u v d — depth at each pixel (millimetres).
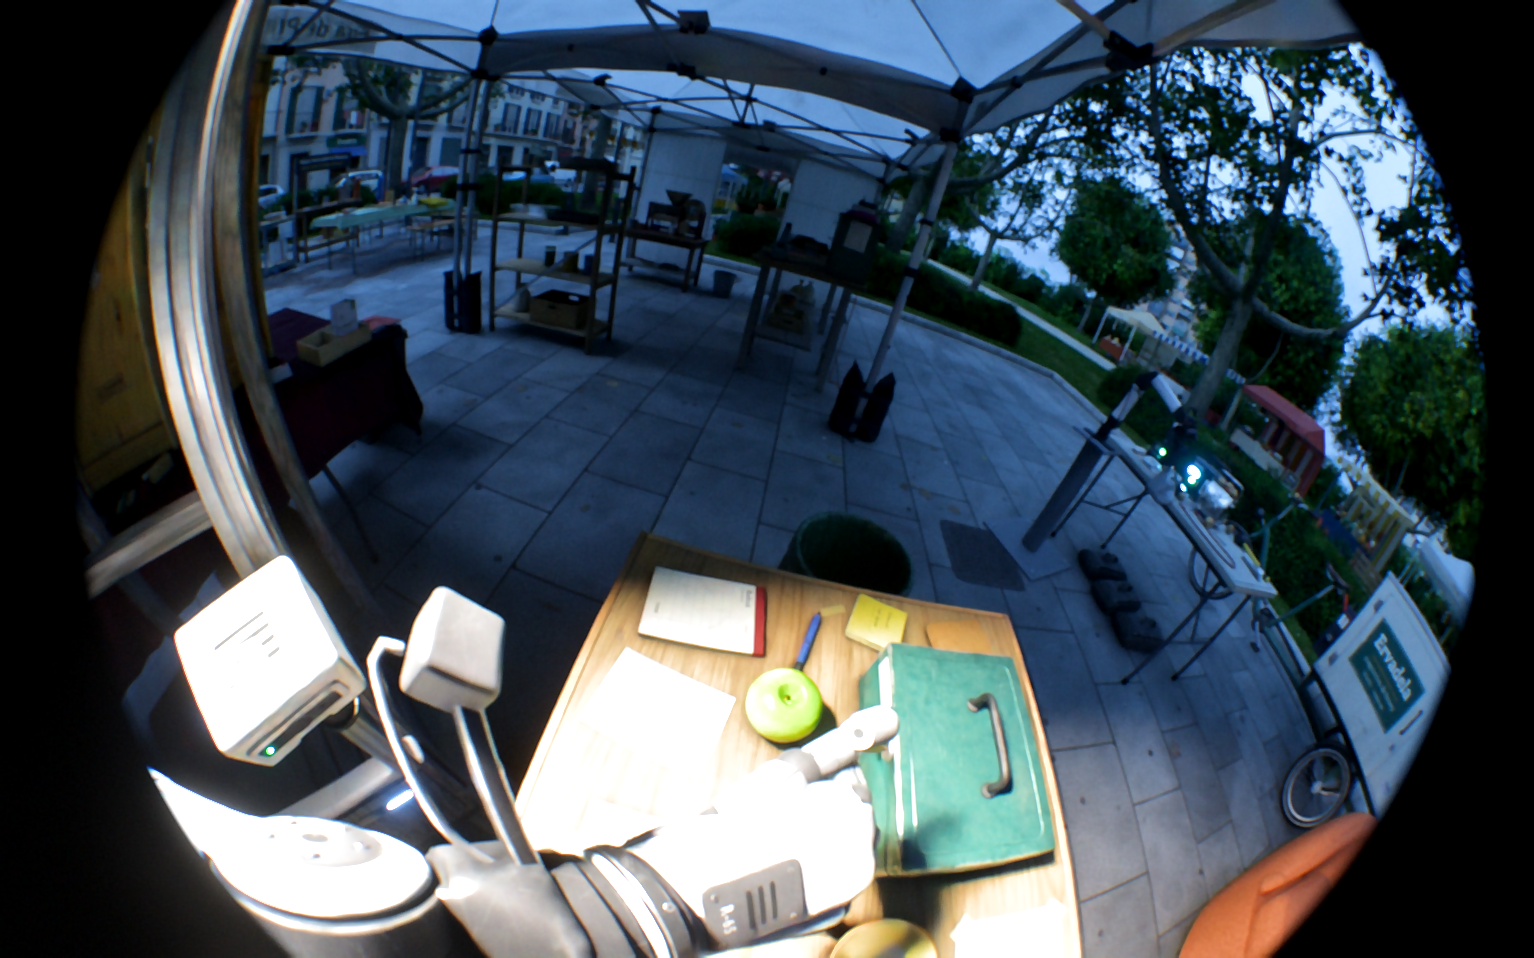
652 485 1784
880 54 1517
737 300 4844
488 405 1905
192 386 87
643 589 507
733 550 1597
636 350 2926
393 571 993
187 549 225
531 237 5933
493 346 2447
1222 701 1202
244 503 137
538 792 261
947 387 4151
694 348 3219
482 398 1938
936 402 3653
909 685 381
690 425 2270
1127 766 960
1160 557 2389
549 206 6850
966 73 1426
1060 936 169
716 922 77
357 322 751
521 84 2000
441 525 1228
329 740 347
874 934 201
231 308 172
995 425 3620
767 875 96
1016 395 4828
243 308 188
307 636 113
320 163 2776
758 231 6914
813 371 3445
